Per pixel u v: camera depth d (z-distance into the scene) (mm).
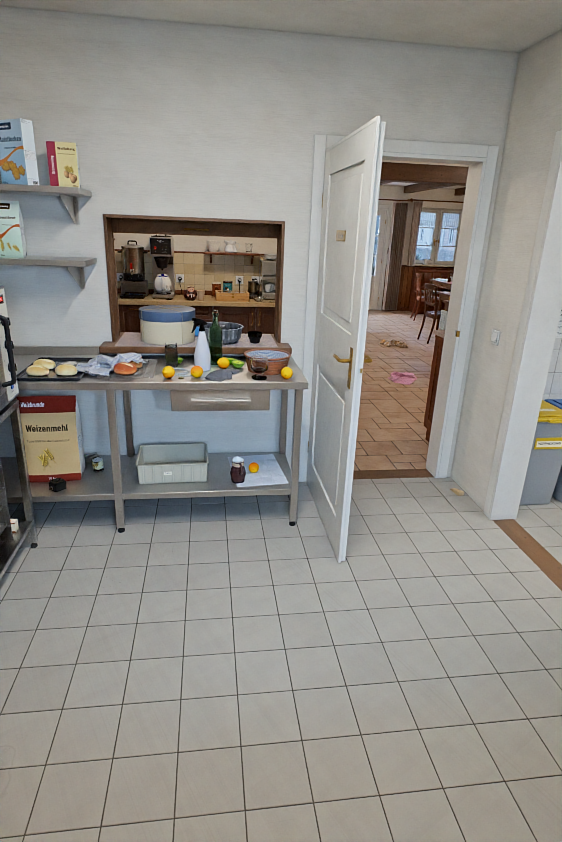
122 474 3040
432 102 2870
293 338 3222
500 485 3088
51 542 2779
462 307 3279
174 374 2743
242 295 5320
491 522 3137
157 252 5181
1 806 1519
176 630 2206
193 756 1684
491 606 2422
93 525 2953
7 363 2320
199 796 1566
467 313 3297
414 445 4243
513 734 1800
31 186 2493
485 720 1848
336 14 2431
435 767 1678
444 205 11093
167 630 2204
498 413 3085
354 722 1822
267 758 1687
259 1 2323
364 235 2169
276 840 1461
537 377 2875
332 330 2748
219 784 1602
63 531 2881
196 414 3309
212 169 2841
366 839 1472
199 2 2357
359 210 2266
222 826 1490
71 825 1478
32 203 2784
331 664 2063
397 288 11476
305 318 3175
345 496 2550
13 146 2493
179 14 2499
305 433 3435
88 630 2188
